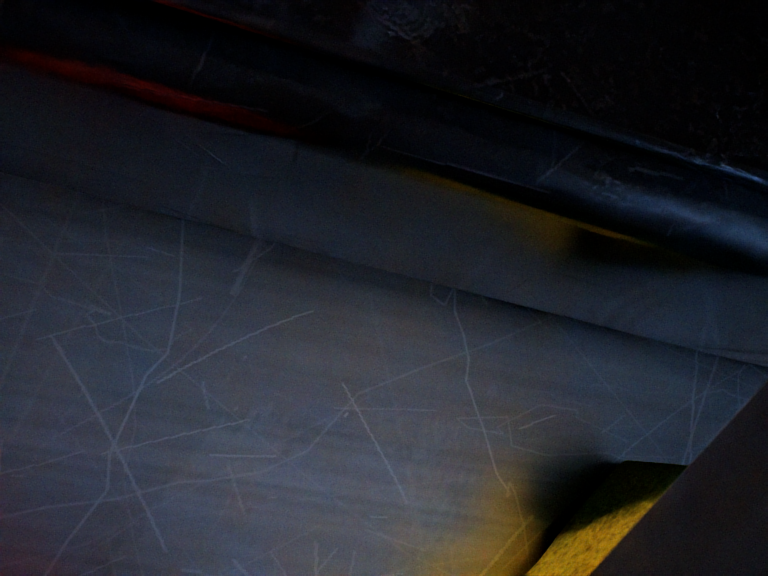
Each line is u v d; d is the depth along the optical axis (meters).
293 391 0.212
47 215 0.201
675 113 0.150
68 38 0.134
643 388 0.233
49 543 0.199
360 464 0.215
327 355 0.214
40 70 0.138
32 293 0.200
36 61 0.136
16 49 0.135
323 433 0.213
